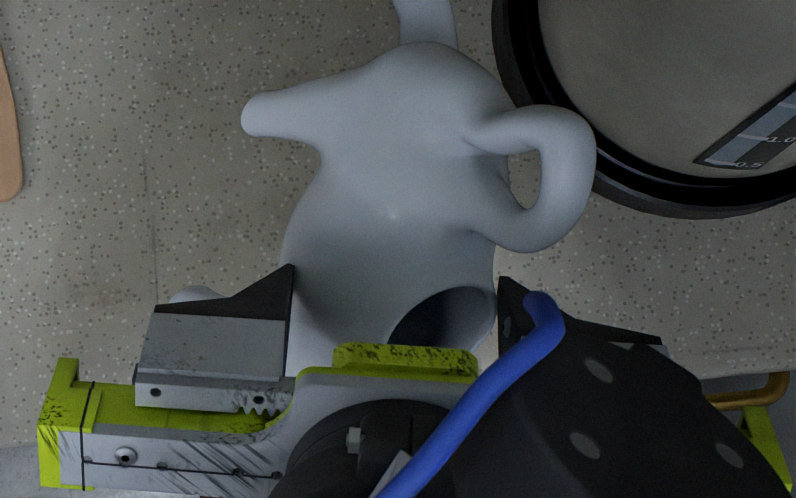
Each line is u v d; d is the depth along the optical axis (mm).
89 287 659
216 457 378
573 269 650
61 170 663
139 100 663
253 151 659
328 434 357
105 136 663
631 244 650
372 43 660
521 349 252
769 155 581
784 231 647
